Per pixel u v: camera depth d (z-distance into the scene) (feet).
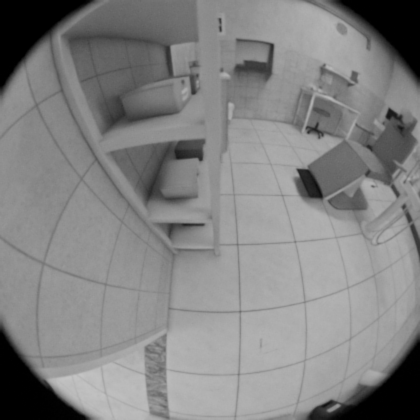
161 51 1.439
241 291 2.574
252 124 6.751
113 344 0.747
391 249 2.407
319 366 1.244
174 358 1.760
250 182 4.228
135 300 1.353
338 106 4.627
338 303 2.077
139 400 0.850
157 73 1.589
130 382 1.186
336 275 2.480
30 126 0.230
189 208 1.767
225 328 2.158
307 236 3.151
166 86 0.710
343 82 3.758
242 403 0.988
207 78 0.509
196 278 2.762
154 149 2.011
